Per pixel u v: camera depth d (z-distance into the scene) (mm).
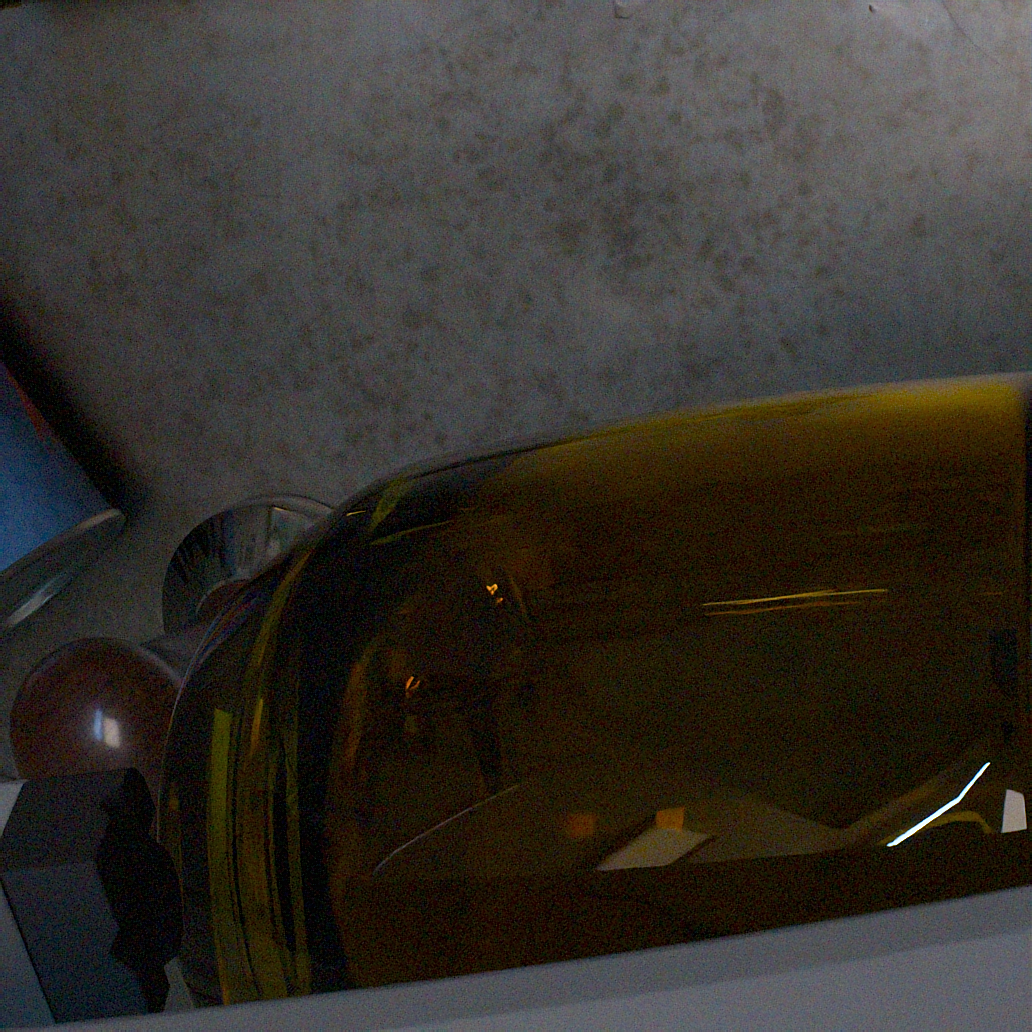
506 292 399
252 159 413
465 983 111
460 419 412
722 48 367
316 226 412
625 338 392
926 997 100
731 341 384
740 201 375
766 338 381
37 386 452
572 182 387
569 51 379
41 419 426
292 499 428
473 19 385
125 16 415
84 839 150
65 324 444
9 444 407
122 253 432
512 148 390
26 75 429
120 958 151
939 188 359
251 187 415
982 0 346
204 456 439
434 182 398
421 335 410
